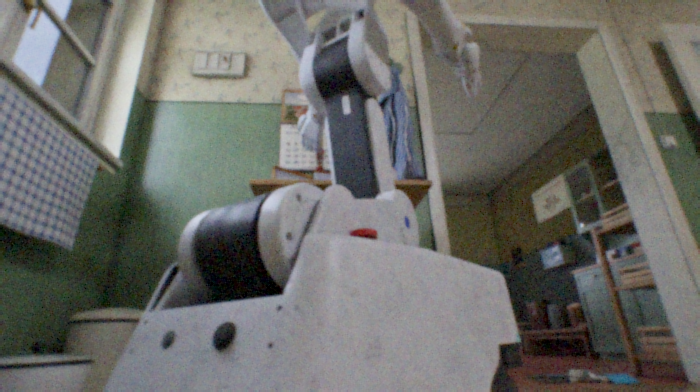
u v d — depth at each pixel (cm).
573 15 237.4
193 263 50.8
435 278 49.6
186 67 193.8
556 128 462.8
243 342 37.2
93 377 104.8
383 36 97.8
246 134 181.9
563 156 461.2
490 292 63.6
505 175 592.4
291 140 182.2
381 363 37.0
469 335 48.6
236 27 207.3
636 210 205.7
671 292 185.5
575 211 398.6
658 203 192.4
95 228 141.9
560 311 425.4
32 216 100.1
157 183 168.0
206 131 180.5
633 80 220.5
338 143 88.5
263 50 202.9
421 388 38.3
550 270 487.8
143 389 40.9
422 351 41.2
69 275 127.0
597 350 344.7
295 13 99.1
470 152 514.1
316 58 91.5
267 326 36.8
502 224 614.1
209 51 195.2
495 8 233.1
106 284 149.2
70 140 115.0
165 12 206.7
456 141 483.8
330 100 91.4
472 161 540.6
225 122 183.4
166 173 170.3
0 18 33.6
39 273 113.4
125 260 153.9
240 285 48.1
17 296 105.0
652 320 288.8
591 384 183.9
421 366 39.9
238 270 46.8
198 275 51.1
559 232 469.3
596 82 234.9
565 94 397.6
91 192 139.5
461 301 52.0
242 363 35.6
